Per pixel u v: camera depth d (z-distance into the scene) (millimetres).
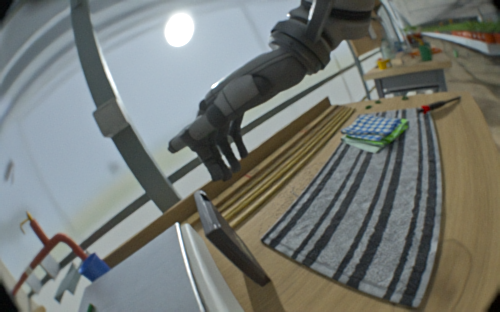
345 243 164
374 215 171
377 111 419
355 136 331
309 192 284
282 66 127
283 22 117
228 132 221
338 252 158
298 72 135
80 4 221
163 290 121
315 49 116
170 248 187
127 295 119
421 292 60
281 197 319
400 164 210
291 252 193
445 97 250
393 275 96
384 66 729
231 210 348
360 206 197
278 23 122
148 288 127
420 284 67
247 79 132
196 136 146
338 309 102
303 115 602
